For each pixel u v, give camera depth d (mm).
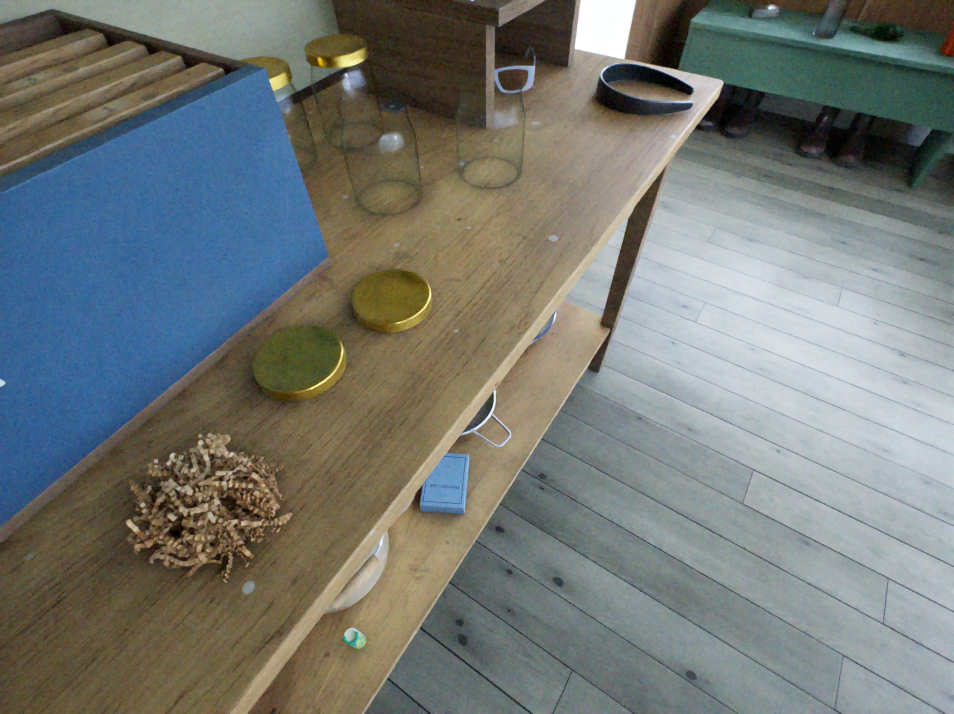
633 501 1183
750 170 2111
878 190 2004
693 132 2327
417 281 494
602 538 1128
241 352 453
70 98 344
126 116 332
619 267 1115
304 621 314
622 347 1490
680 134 703
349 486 369
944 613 1023
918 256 1741
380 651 818
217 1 630
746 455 1257
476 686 952
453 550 921
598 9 1914
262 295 461
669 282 1670
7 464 327
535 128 719
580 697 939
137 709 284
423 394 421
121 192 320
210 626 310
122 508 360
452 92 707
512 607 1039
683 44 2458
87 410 360
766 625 1012
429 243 552
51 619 314
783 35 1889
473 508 972
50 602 320
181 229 366
